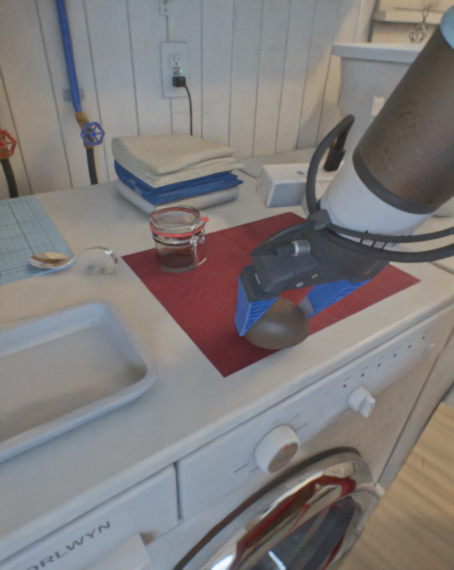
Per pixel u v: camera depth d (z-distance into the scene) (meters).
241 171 0.950
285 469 0.492
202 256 0.585
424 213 0.220
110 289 0.508
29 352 0.403
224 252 0.597
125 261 0.566
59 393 0.360
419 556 0.320
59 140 0.849
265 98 1.092
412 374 0.600
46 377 0.376
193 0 0.863
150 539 0.370
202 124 1.023
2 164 0.755
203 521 0.429
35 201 0.735
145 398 0.363
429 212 0.221
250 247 0.612
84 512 0.294
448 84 0.166
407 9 1.314
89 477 0.299
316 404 0.436
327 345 0.430
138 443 0.324
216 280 0.531
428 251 0.208
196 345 0.423
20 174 0.839
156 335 0.436
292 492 0.478
